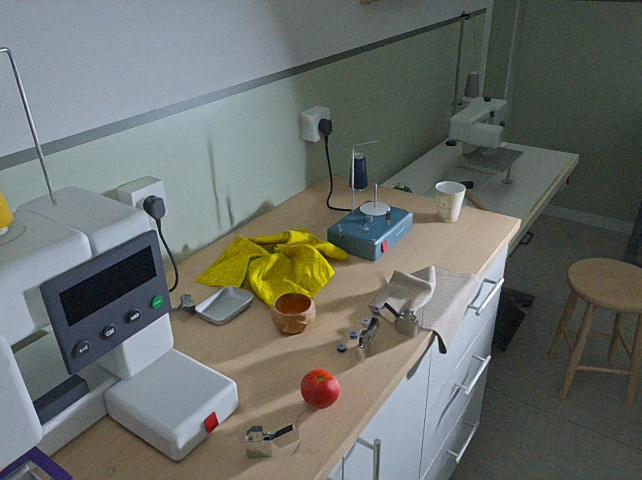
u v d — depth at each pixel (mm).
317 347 1022
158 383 866
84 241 731
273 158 1502
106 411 880
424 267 1259
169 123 1171
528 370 2221
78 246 723
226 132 1323
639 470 1801
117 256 765
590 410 2030
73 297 722
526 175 2074
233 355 1009
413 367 1083
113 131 1063
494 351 2327
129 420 833
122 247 770
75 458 816
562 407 2045
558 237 3178
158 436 793
